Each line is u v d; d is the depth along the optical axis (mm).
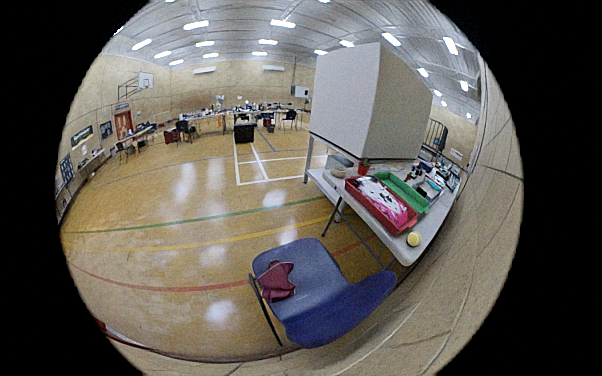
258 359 395
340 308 337
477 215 213
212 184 1977
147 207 1388
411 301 288
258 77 12329
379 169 1078
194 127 4917
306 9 3390
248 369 247
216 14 2949
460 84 2931
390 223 506
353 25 4154
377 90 749
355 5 2085
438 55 2328
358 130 1021
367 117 902
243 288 902
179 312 596
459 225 435
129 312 322
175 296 691
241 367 274
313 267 677
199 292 791
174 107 10527
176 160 2639
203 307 702
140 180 1888
